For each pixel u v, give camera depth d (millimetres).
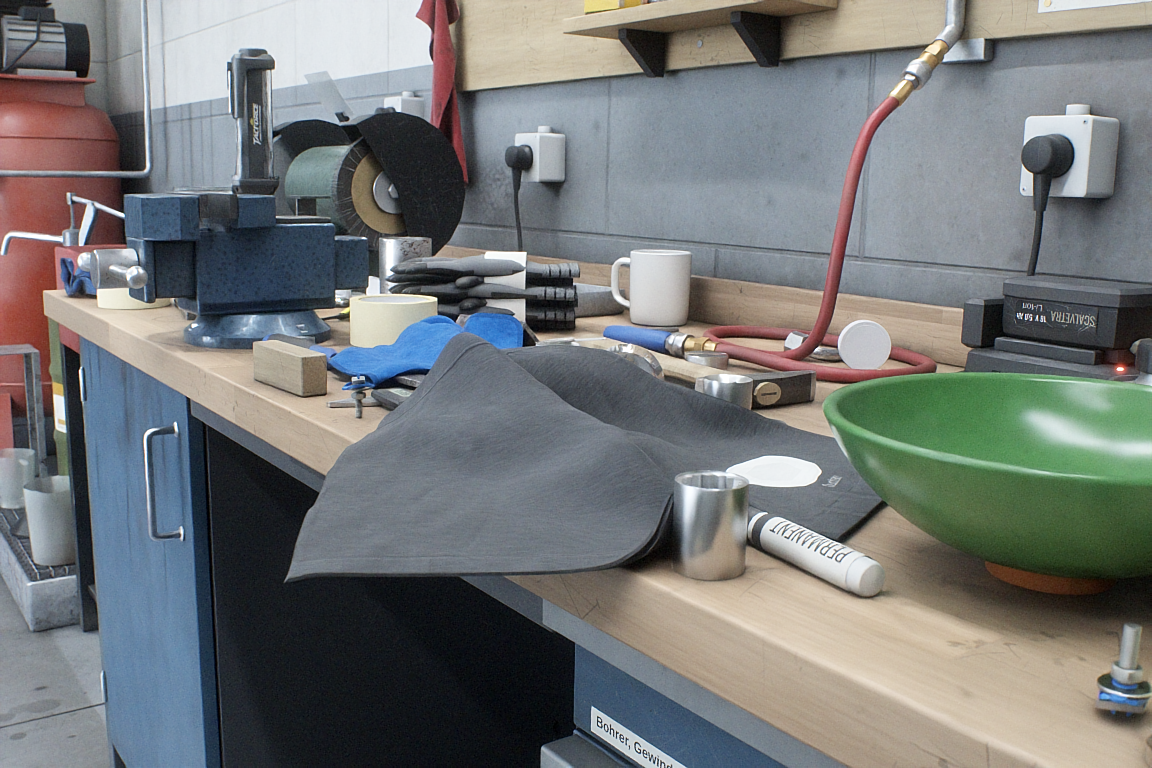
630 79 1616
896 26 1207
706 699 522
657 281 1410
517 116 1868
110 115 4135
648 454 642
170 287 1161
